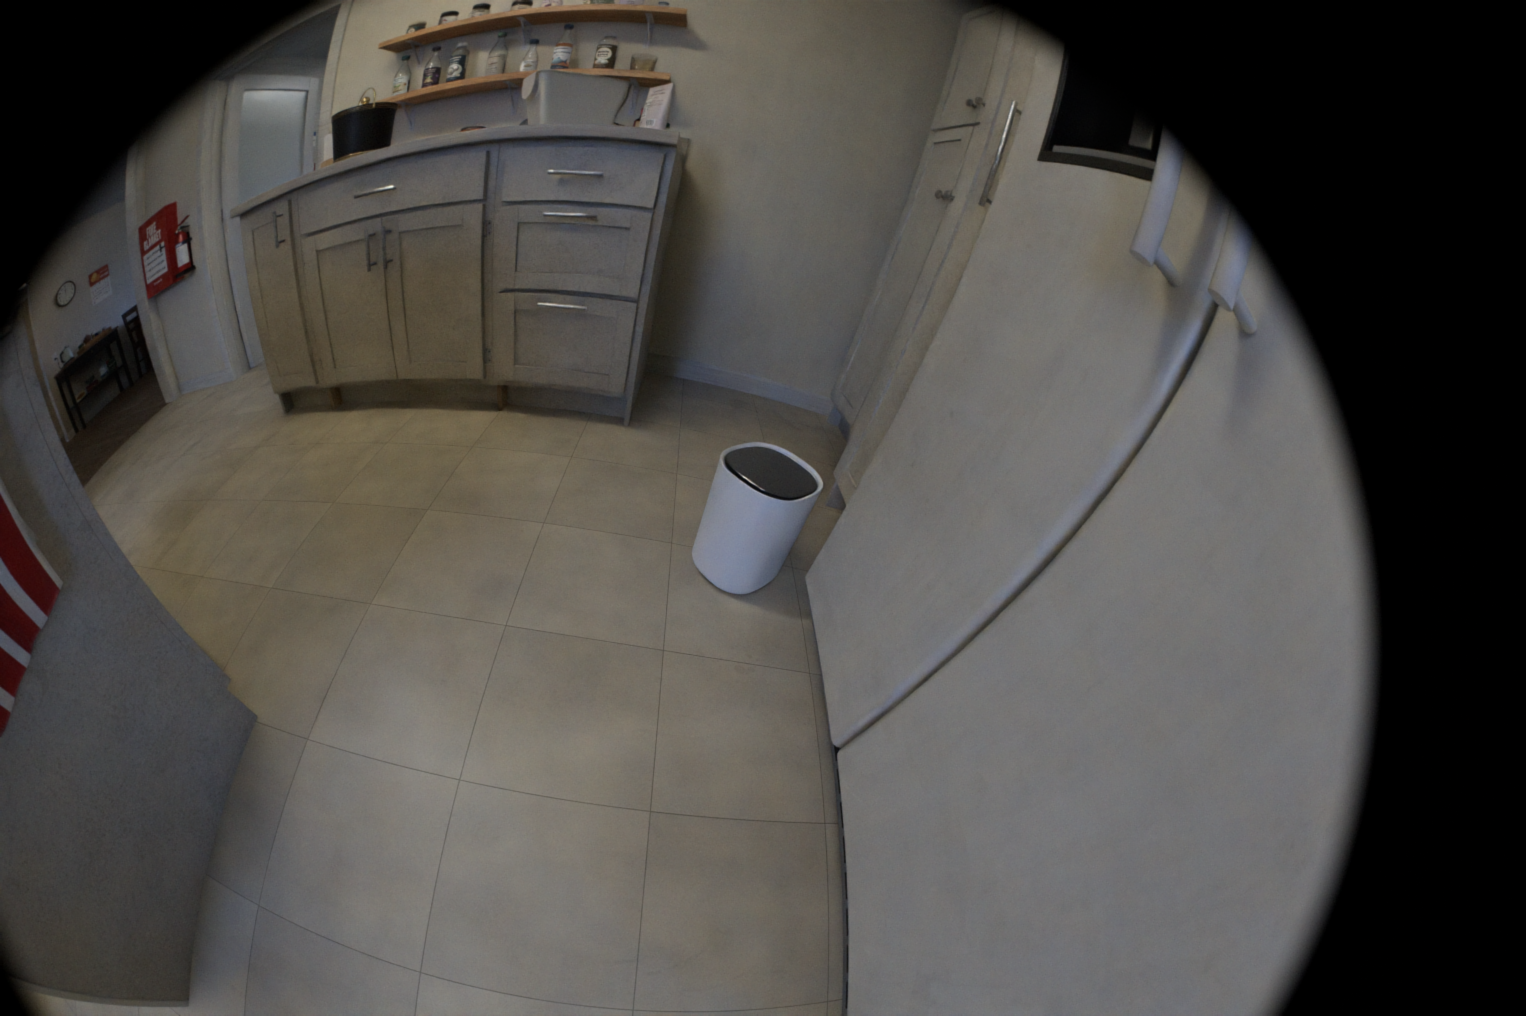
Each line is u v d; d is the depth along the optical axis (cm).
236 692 59.1
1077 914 17.9
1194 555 12.9
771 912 57.2
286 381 102.3
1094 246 13.1
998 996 21.5
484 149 54.4
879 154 70.9
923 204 72.1
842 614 68.3
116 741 25.3
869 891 46.0
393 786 58.4
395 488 96.9
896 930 38.5
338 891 47.1
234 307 112.1
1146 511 17.0
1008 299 27.7
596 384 114.3
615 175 63.3
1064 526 26.3
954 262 52.3
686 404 146.6
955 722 38.7
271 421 113.3
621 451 119.3
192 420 114.3
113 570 23.9
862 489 65.0
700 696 77.2
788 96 58.8
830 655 70.7
